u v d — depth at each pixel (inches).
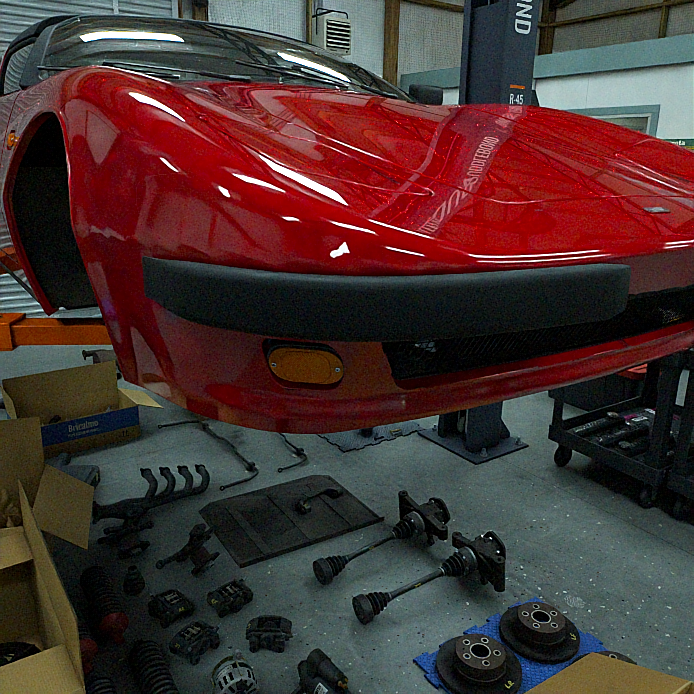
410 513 109.95
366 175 39.75
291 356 34.27
